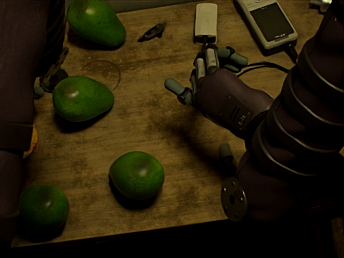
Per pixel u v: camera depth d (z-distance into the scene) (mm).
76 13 1043
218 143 1000
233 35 1091
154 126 1022
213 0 1128
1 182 377
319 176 657
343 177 731
